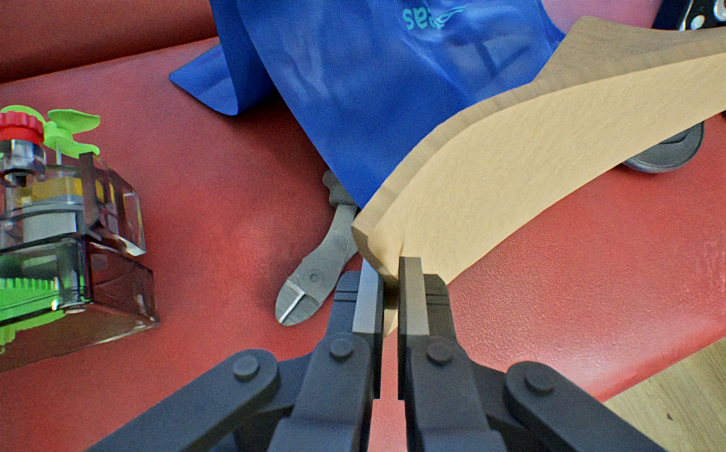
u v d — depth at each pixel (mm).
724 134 267
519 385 71
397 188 75
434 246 138
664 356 225
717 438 806
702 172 254
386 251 95
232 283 201
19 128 157
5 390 175
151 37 298
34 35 274
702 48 81
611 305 217
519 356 203
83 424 172
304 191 224
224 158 228
